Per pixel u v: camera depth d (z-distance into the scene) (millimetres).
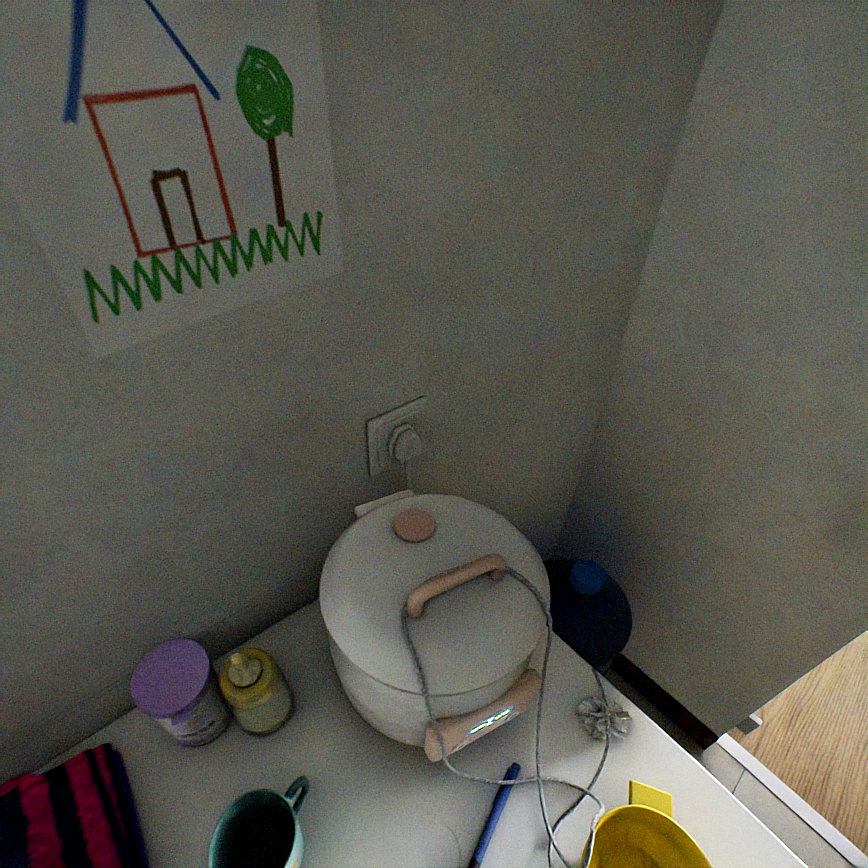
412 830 428
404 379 552
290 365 440
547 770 472
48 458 334
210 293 355
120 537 408
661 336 826
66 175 261
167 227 311
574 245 633
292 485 520
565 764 477
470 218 489
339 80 333
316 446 515
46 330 293
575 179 564
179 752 469
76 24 236
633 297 831
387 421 559
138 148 276
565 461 1008
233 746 477
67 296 291
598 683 510
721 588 918
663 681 1150
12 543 346
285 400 456
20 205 255
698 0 541
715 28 590
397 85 362
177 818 427
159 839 415
